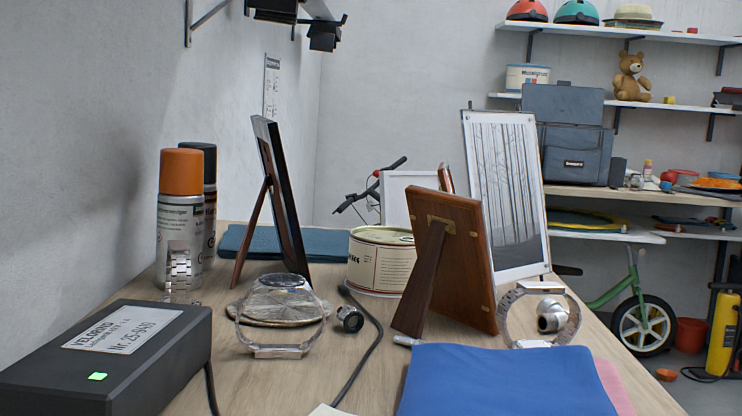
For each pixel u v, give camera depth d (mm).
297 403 565
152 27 916
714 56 3441
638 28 3210
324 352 676
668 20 3418
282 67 2130
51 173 660
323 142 3553
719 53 3428
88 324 556
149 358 499
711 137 3491
